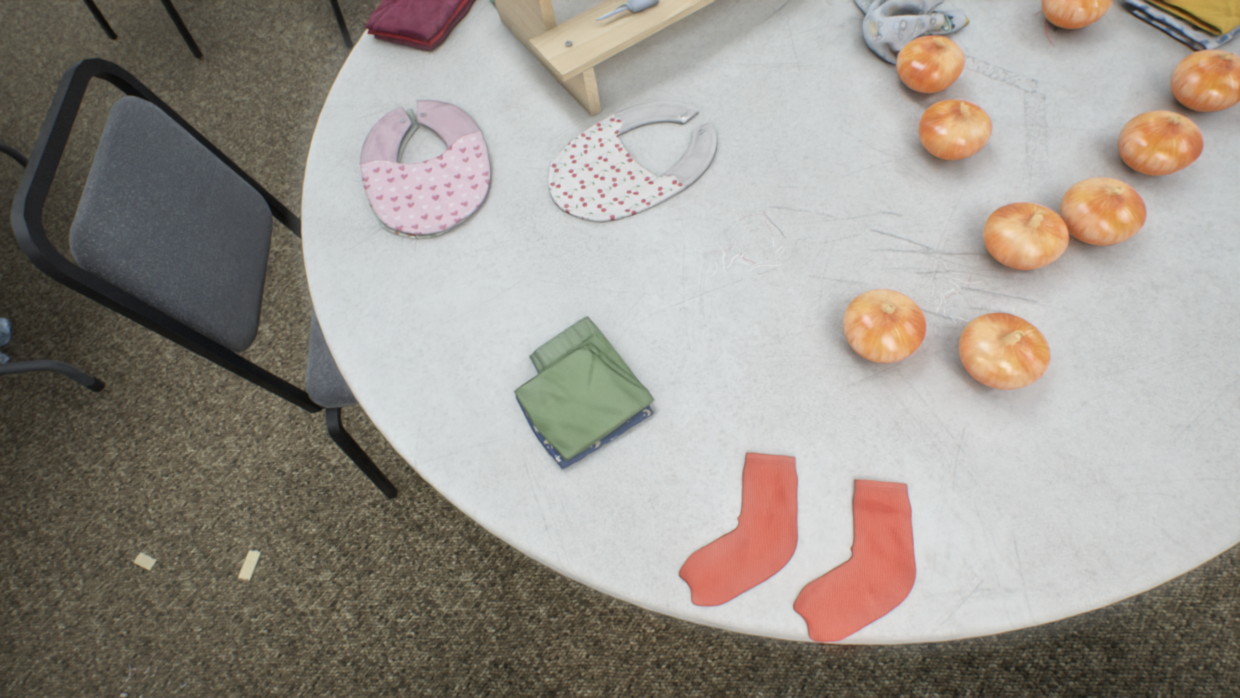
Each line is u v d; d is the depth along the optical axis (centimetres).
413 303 88.5
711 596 66.6
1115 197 76.8
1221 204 82.1
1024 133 90.8
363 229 95.7
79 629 148.0
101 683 142.0
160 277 93.0
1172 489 67.1
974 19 102.3
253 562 150.9
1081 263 80.4
